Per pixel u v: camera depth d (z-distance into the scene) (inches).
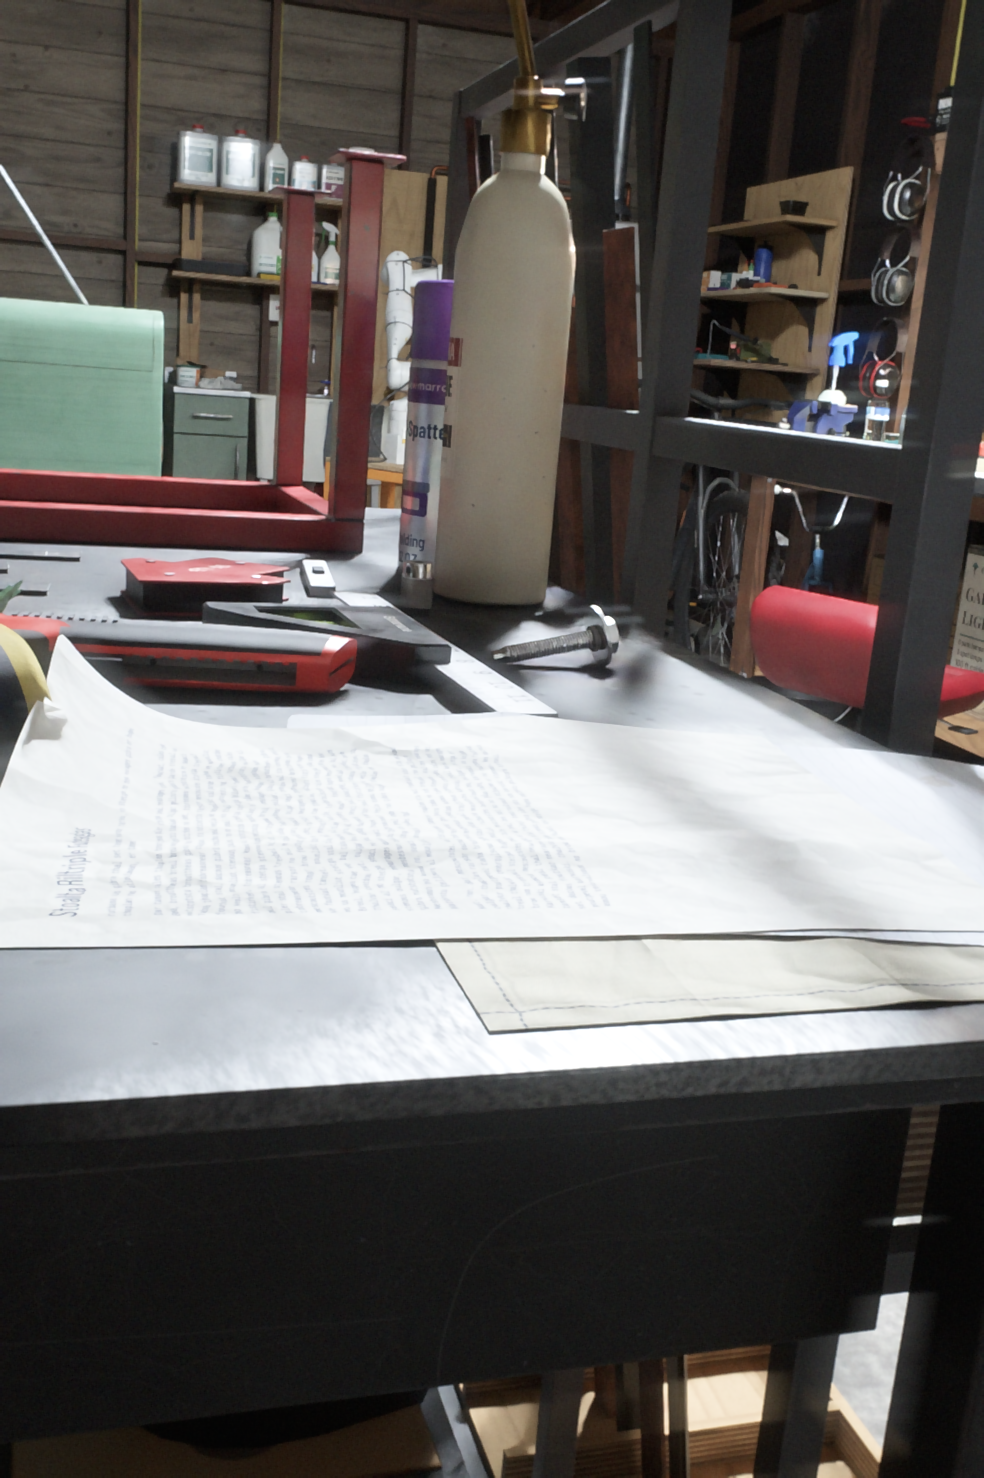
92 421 97.29
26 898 15.05
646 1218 18.11
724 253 261.14
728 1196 18.38
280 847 16.85
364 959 14.26
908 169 204.87
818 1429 30.18
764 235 235.63
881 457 26.61
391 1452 44.82
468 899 15.86
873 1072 13.24
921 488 25.24
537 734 22.43
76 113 248.63
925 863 18.20
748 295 225.77
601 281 42.59
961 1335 17.85
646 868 17.16
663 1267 18.39
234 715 23.41
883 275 172.30
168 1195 16.21
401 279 192.39
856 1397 61.95
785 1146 18.42
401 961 14.29
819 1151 18.60
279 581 32.33
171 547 42.33
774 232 230.09
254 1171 16.43
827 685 130.05
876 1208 19.11
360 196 41.50
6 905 14.83
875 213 213.09
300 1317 17.10
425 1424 46.13
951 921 16.34
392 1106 11.95
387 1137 14.49
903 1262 29.63
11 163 247.87
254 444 247.38
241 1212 16.52
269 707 24.12
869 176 214.68
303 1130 14.21
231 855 16.56
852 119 214.54
